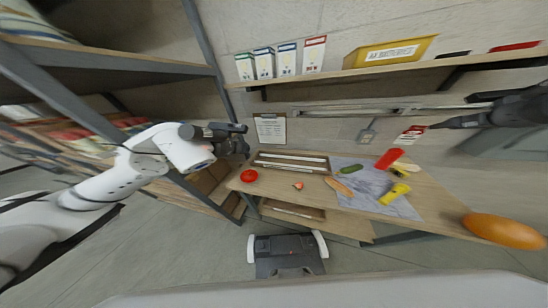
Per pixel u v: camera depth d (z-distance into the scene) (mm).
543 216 749
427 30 362
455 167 665
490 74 392
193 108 872
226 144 287
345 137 711
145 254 986
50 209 173
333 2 371
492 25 329
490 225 302
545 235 867
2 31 282
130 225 1224
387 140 655
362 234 813
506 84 399
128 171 184
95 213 203
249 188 577
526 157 462
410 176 554
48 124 639
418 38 264
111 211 223
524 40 332
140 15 533
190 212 1295
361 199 471
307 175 621
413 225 378
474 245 855
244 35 487
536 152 441
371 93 517
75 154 744
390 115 528
